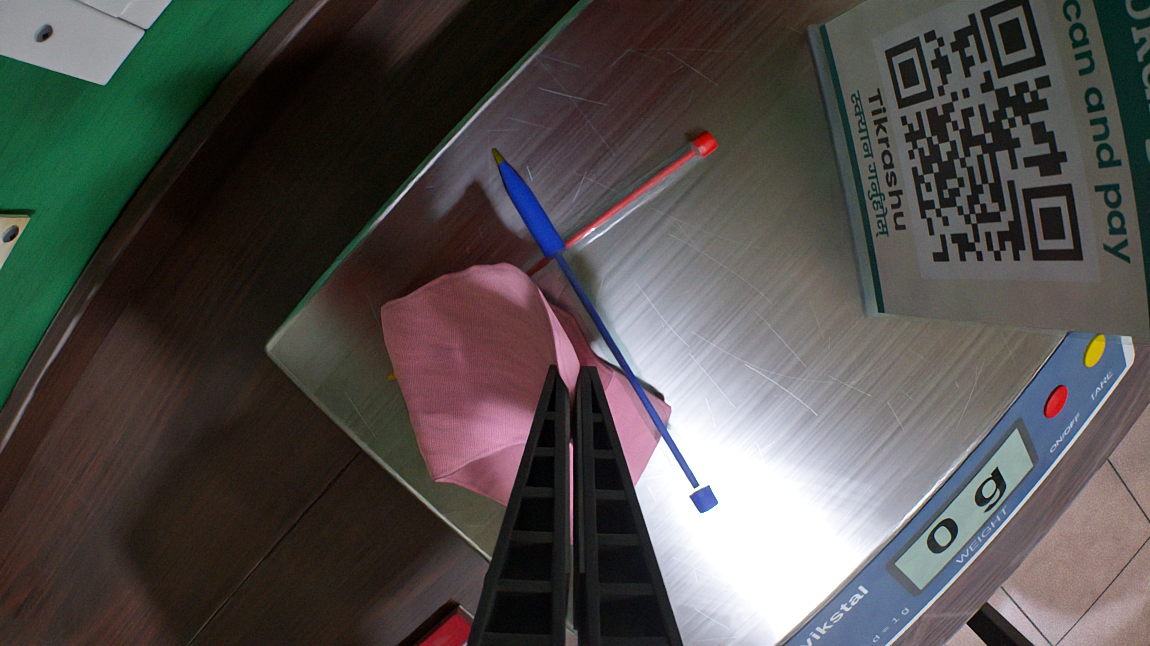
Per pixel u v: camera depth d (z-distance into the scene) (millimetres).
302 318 273
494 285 230
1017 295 189
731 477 278
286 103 373
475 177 268
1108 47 135
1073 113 152
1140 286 143
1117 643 1311
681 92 264
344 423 277
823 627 323
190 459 392
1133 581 1295
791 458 277
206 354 386
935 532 324
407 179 269
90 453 393
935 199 217
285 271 381
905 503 279
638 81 264
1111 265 152
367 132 374
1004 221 188
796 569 281
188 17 263
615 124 265
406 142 375
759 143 266
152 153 321
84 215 303
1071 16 143
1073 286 166
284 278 382
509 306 230
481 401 256
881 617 341
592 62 263
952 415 275
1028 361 273
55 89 221
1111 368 334
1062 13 145
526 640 131
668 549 281
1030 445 328
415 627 401
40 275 300
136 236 334
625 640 132
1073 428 341
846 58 244
